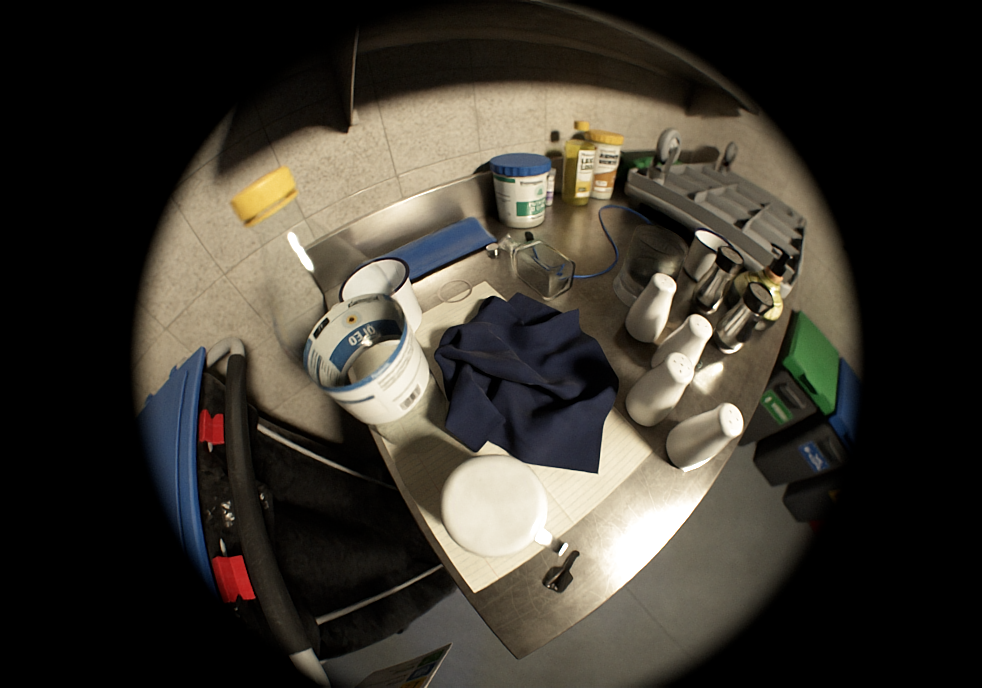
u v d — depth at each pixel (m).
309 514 0.370
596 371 0.313
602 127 0.525
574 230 0.495
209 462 0.173
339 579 0.291
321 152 0.284
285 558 0.216
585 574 0.197
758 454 0.908
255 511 0.153
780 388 0.677
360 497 0.597
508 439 0.272
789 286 0.312
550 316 0.367
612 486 0.242
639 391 0.254
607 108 0.479
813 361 0.558
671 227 0.513
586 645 0.626
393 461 0.271
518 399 0.297
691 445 0.212
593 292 0.392
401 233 0.464
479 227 0.488
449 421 0.258
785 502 0.749
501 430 0.277
